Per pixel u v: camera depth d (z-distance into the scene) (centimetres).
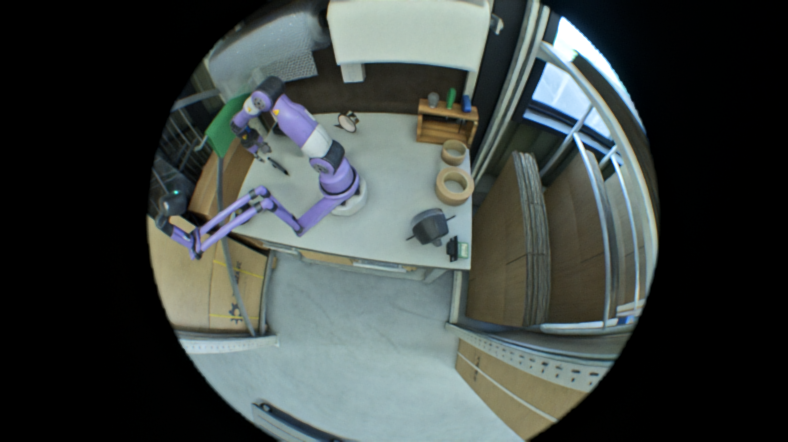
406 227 64.5
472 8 22.1
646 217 12.2
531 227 65.5
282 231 63.8
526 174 72.9
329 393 101.4
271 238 62.8
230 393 79.0
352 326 123.4
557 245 88.8
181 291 44.2
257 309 110.1
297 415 86.9
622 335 26.2
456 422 90.4
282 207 47.2
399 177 71.0
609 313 38.6
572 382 14.5
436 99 61.5
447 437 83.0
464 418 91.7
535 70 49.2
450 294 131.8
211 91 44.0
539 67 47.1
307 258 122.4
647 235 11.7
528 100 63.6
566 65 27.1
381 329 123.1
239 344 72.0
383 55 37.1
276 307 125.3
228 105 46.1
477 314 101.7
